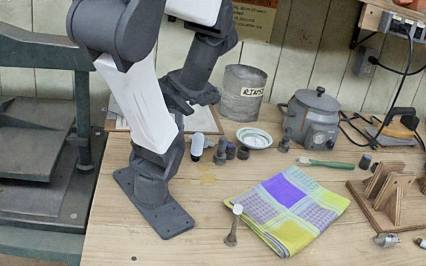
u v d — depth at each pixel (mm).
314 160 781
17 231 588
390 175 591
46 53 590
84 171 752
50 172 584
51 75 967
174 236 522
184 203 602
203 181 669
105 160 675
